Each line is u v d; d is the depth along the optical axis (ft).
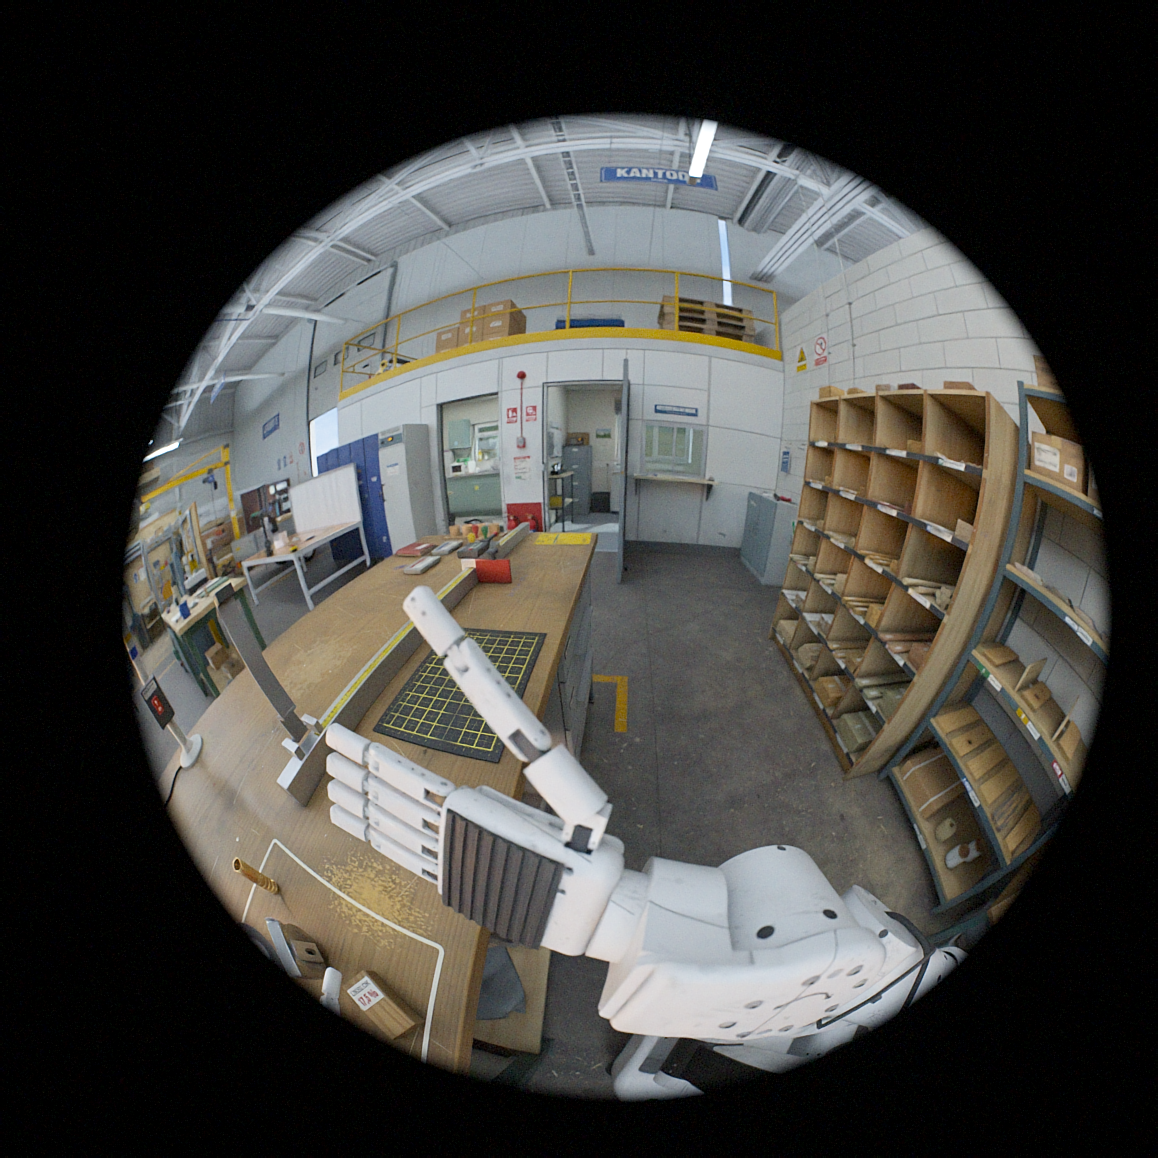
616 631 7.433
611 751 4.445
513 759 1.148
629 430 10.304
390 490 9.676
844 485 4.345
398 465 9.208
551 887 0.295
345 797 0.350
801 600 5.719
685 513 11.751
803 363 7.133
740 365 8.693
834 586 4.588
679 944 0.193
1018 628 1.717
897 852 2.133
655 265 11.535
